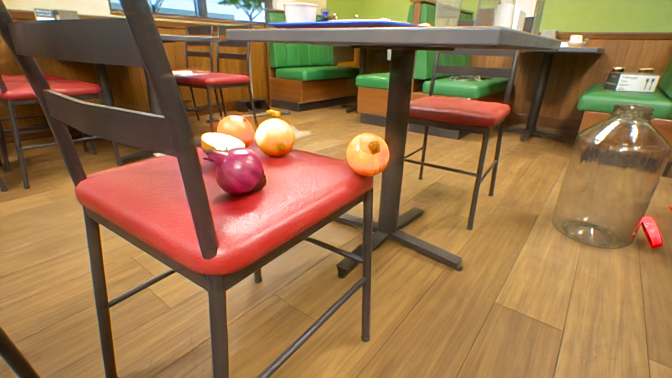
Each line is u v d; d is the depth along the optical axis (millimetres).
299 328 907
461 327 925
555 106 3320
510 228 1449
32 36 401
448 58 3158
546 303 1022
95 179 584
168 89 311
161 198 512
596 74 3058
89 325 898
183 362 802
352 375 781
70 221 1409
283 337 877
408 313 969
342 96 4353
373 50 4343
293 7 936
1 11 457
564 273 1163
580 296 1055
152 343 850
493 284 1098
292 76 3778
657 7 2708
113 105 2629
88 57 344
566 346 874
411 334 898
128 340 856
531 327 931
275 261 1185
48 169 1964
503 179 2001
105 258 1176
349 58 4248
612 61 2965
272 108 4041
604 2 2888
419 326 924
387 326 921
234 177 487
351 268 1114
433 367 806
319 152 2415
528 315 973
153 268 1131
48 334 867
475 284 1096
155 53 294
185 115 332
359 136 605
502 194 1791
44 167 1993
